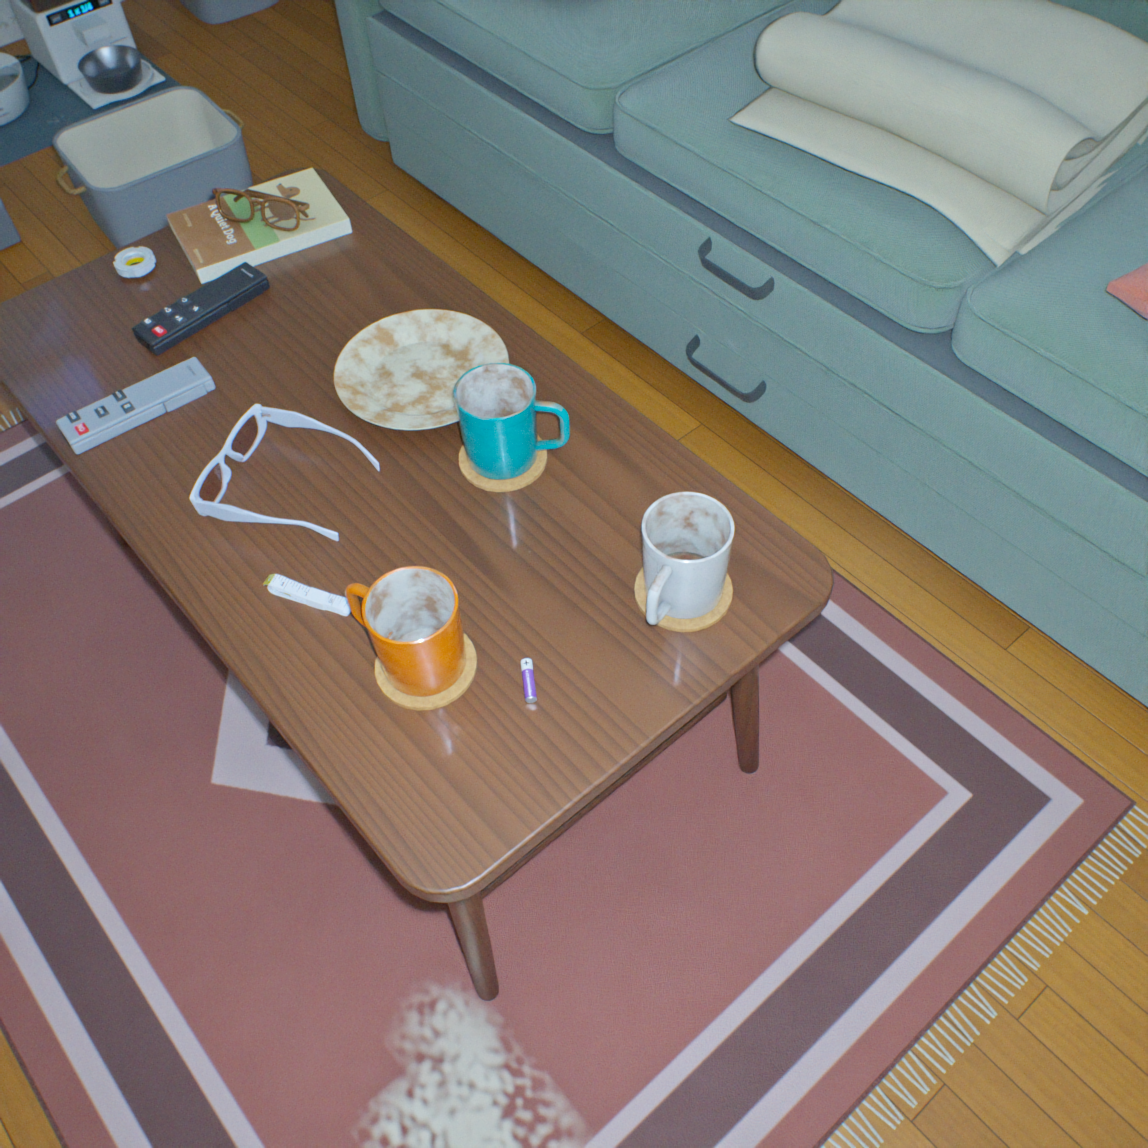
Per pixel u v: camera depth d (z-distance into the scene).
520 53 1.698
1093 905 1.319
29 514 1.734
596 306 1.904
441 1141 1.179
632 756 0.985
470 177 1.993
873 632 1.556
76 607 1.622
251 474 1.202
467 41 1.785
